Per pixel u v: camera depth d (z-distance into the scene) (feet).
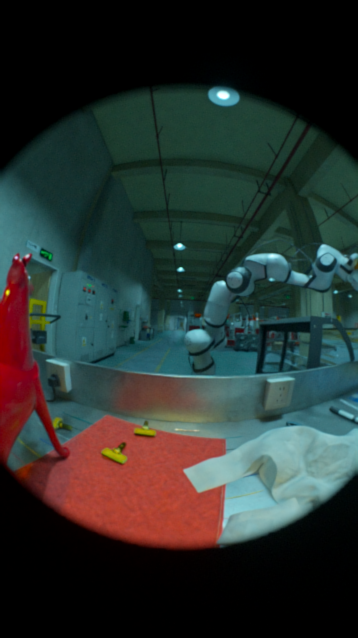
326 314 10.078
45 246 7.124
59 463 0.446
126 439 0.901
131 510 0.302
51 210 6.557
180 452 0.829
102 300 12.809
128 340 26.393
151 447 0.857
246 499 0.379
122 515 0.255
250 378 1.280
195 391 1.275
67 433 0.769
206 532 0.191
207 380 1.280
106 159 10.002
